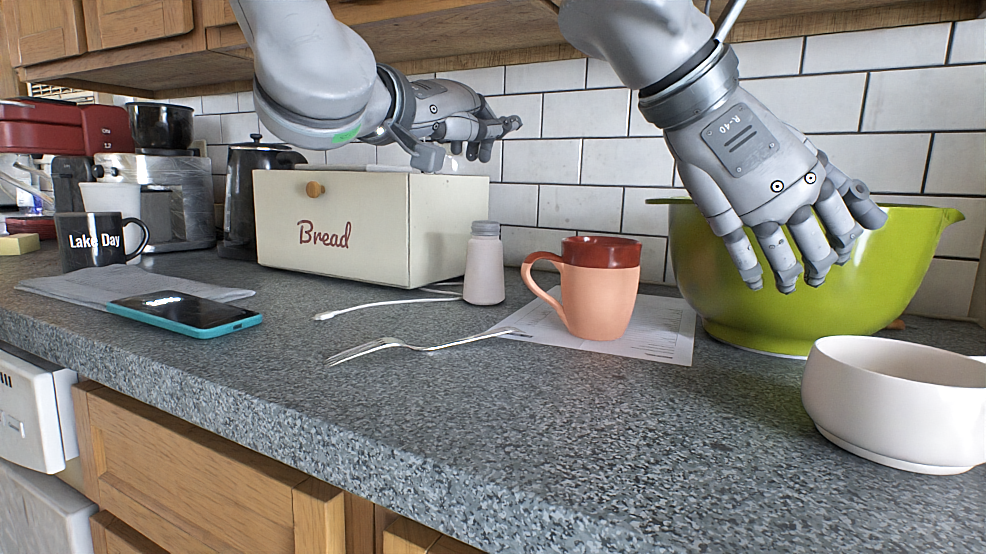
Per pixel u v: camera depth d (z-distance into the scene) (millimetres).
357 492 333
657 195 821
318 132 356
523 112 914
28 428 603
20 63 1173
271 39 327
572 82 862
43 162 1764
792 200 329
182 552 493
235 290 669
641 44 306
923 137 648
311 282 786
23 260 908
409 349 490
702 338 550
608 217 866
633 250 504
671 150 356
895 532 246
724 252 471
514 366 452
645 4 283
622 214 856
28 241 996
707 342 537
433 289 759
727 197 342
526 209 941
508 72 917
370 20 685
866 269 424
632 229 849
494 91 937
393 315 610
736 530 244
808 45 693
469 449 311
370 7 682
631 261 506
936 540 241
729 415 367
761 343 497
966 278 648
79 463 644
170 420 490
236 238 978
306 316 595
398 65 1034
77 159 1041
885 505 267
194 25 872
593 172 867
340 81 338
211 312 550
